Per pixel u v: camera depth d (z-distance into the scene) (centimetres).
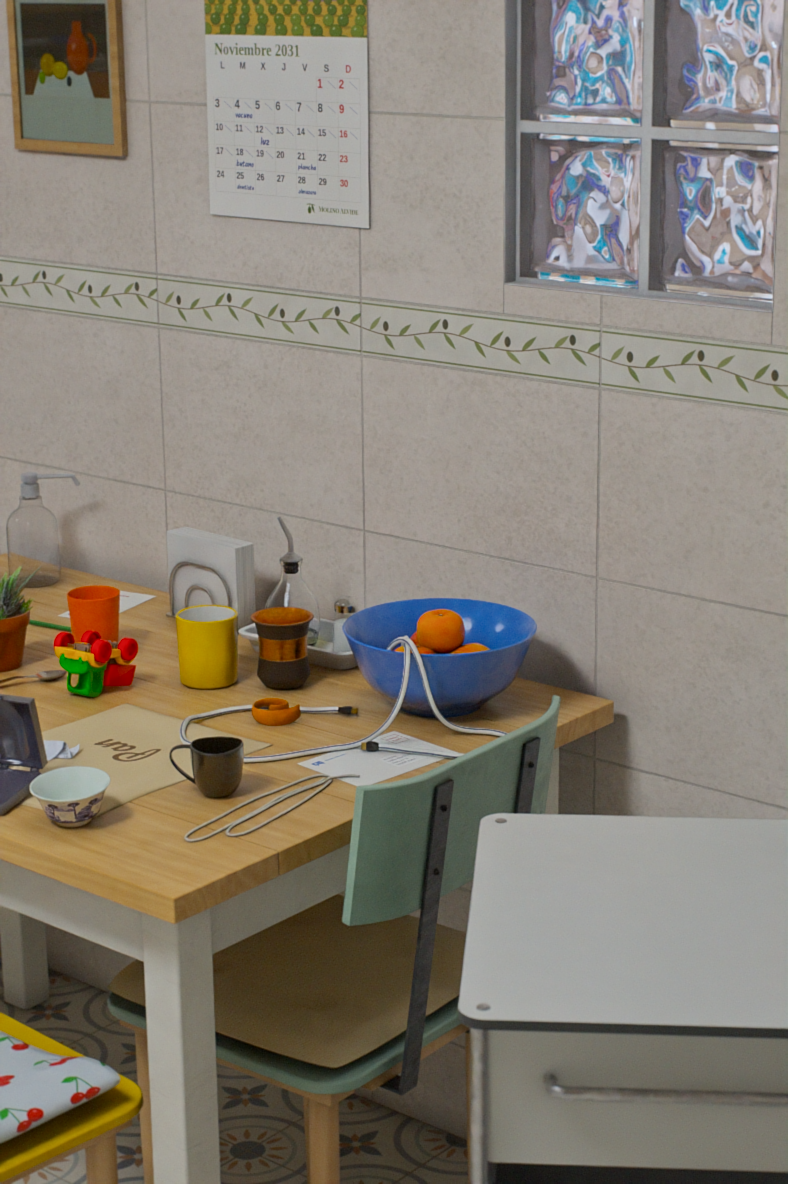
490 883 200.0
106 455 344.1
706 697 280.7
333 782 259.4
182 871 234.7
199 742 256.7
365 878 241.9
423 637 281.4
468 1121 284.8
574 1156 179.7
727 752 280.5
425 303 296.2
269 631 288.6
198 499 332.9
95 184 332.3
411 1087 258.5
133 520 343.4
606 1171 203.6
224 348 322.4
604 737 292.8
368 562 313.3
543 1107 178.7
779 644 271.9
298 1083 252.9
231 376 322.7
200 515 333.4
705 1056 176.2
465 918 316.4
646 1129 178.5
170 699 288.9
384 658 274.3
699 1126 178.0
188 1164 244.8
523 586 296.0
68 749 267.3
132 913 242.7
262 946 278.1
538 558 293.3
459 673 273.3
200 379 327.0
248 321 318.0
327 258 305.7
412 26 287.4
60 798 250.3
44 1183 315.9
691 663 281.0
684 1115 177.8
